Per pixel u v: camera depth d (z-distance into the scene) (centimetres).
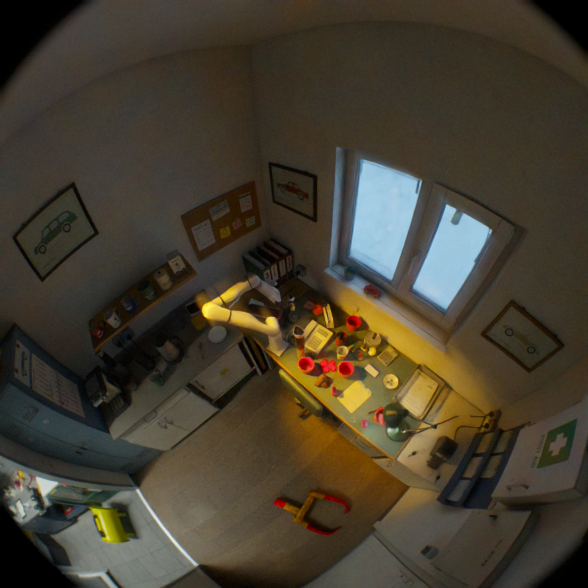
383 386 150.1
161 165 102.7
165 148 98.0
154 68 59.0
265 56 85.4
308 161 124.5
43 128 31.5
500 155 53.2
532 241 60.4
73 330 100.3
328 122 97.4
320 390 150.2
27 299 63.1
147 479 145.5
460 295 112.0
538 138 36.7
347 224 148.9
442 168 75.0
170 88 74.8
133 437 119.3
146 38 28.6
